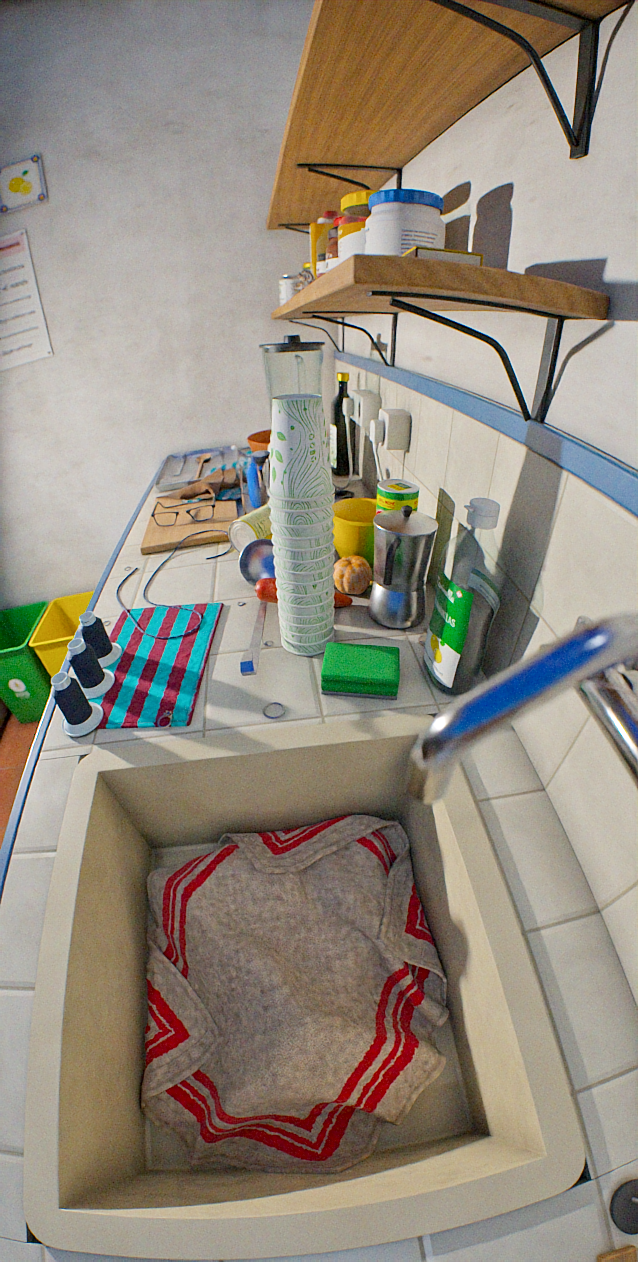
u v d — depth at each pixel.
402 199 0.299
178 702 0.572
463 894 0.425
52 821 0.461
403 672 0.607
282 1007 0.419
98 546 1.601
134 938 0.526
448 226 0.401
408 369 0.682
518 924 0.381
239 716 0.559
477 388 0.477
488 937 0.370
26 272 0.814
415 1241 0.219
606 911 0.371
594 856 0.390
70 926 0.378
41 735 0.545
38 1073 0.289
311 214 0.727
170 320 1.043
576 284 0.257
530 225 0.271
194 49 0.413
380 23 0.121
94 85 0.440
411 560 0.583
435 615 0.538
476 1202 0.231
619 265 0.207
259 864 0.553
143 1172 0.362
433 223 0.320
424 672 0.606
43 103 0.440
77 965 0.371
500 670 0.554
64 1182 0.240
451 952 0.474
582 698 0.299
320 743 0.520
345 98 0.243
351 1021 0.430
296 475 0.440
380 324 0.765
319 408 0.400
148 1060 0.452
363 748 0.534
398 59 0.168
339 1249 0.214
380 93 0.230
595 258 0.224
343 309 0.585
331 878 0.559
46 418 1.188
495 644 0.557
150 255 0.876
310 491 0.454
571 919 0.380
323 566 0.535
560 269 0.265
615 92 0.112
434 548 0.715
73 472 1.357
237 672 0.613
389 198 0.303
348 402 0.908
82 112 0.495
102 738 0.540
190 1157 0.374
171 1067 0.448
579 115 0.147
